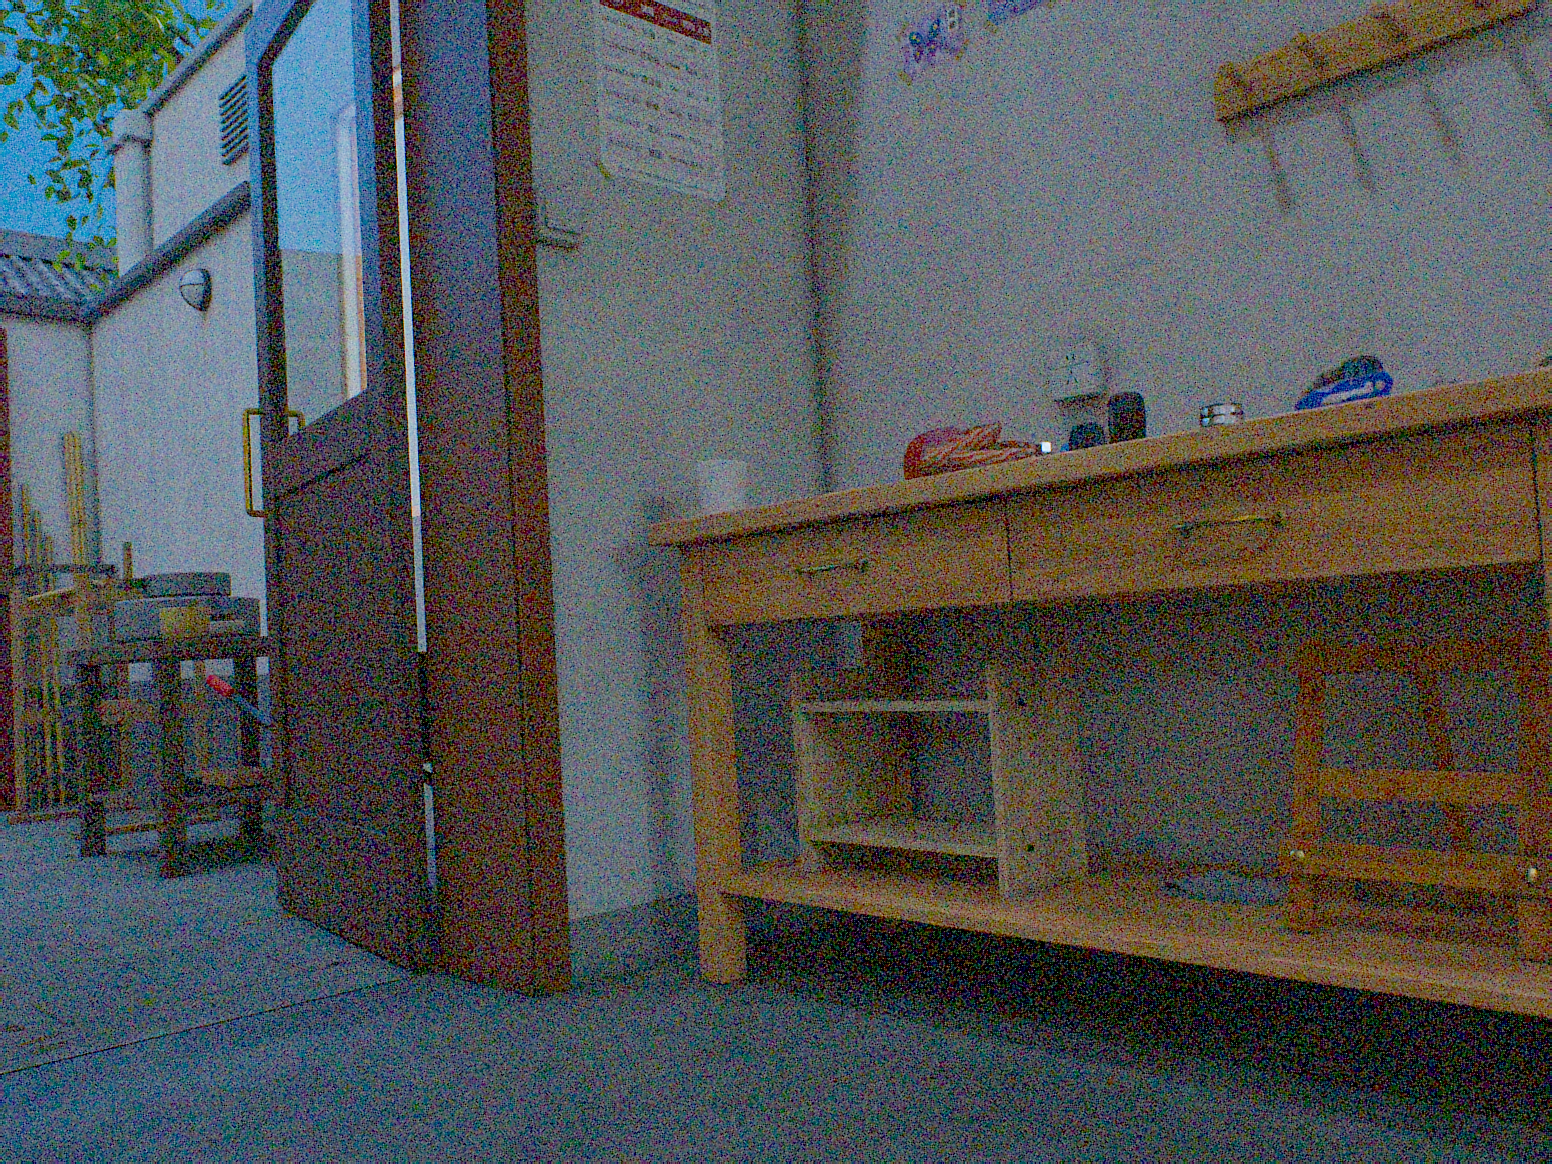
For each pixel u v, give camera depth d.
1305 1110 1.419
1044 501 1.632
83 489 6.172
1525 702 1.410
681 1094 1.583
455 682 2.246
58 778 5.736
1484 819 1.739
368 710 2.462
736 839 2.131
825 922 2.515
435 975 2.263
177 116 5.905
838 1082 1.594
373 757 2.443
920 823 2.117
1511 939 1.441
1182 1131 1.380
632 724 2.256
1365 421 1.296
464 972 2.232
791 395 2.587
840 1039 1.767
